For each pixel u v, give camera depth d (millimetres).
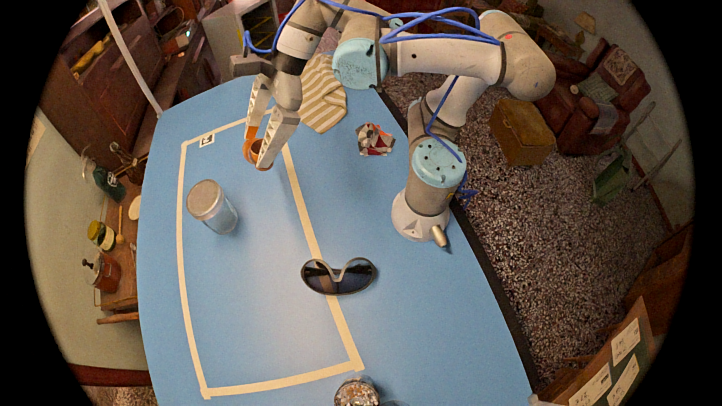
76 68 489
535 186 1608
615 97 1305
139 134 976
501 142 1653
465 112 428
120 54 728
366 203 598
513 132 1479
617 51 1146
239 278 511
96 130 656
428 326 459
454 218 574
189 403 349
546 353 1037
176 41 1413
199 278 507
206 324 454
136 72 616
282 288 503
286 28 311
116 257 687
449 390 386
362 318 472
